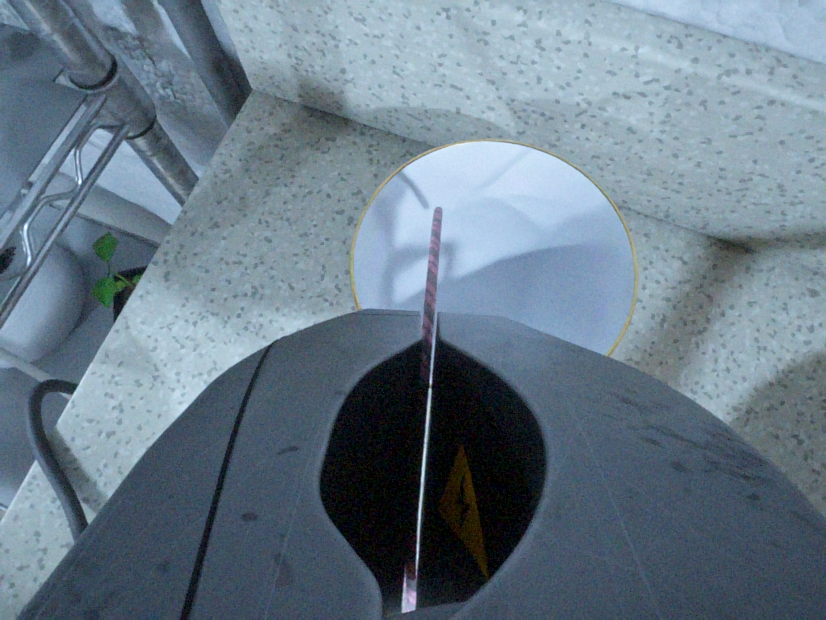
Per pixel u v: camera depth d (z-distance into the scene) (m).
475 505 0.078
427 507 0.098
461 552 0.086
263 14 0.224
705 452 0.053
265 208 0.258
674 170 0.217
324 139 0.271
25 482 0.218
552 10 0.179
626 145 0.215
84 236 0.678
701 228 0.245
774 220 0.221
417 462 0.116
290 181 0.263
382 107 0.253
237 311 0.241
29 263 0.277
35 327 0.583
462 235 0.221
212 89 0.293
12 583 0.206
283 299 0.243
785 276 0.242
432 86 0.226
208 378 0.231
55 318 0.604
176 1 0.237
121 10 0.294
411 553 0.119
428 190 0.197
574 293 0.201
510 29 0.185
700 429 0.057
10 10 0.338
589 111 0.206
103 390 0.230
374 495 0.080
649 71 0.179
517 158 0.189
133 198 0.625
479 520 0.077
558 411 0.059
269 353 0.071
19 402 0.610
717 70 0.171
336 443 0.057
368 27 0.209
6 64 0.289
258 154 0.268
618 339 0.162
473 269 0.227
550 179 0.190
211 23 0.276
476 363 0.075
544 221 0.205
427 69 0.218
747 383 0.227
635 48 0.174
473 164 0.193
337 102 0.262
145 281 0.247
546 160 0.186
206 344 0.236
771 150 0.189
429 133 0.257
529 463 0.059
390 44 0.213
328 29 0.218
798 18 0.165
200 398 0.057
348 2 0.201
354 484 0.070
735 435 0.056
